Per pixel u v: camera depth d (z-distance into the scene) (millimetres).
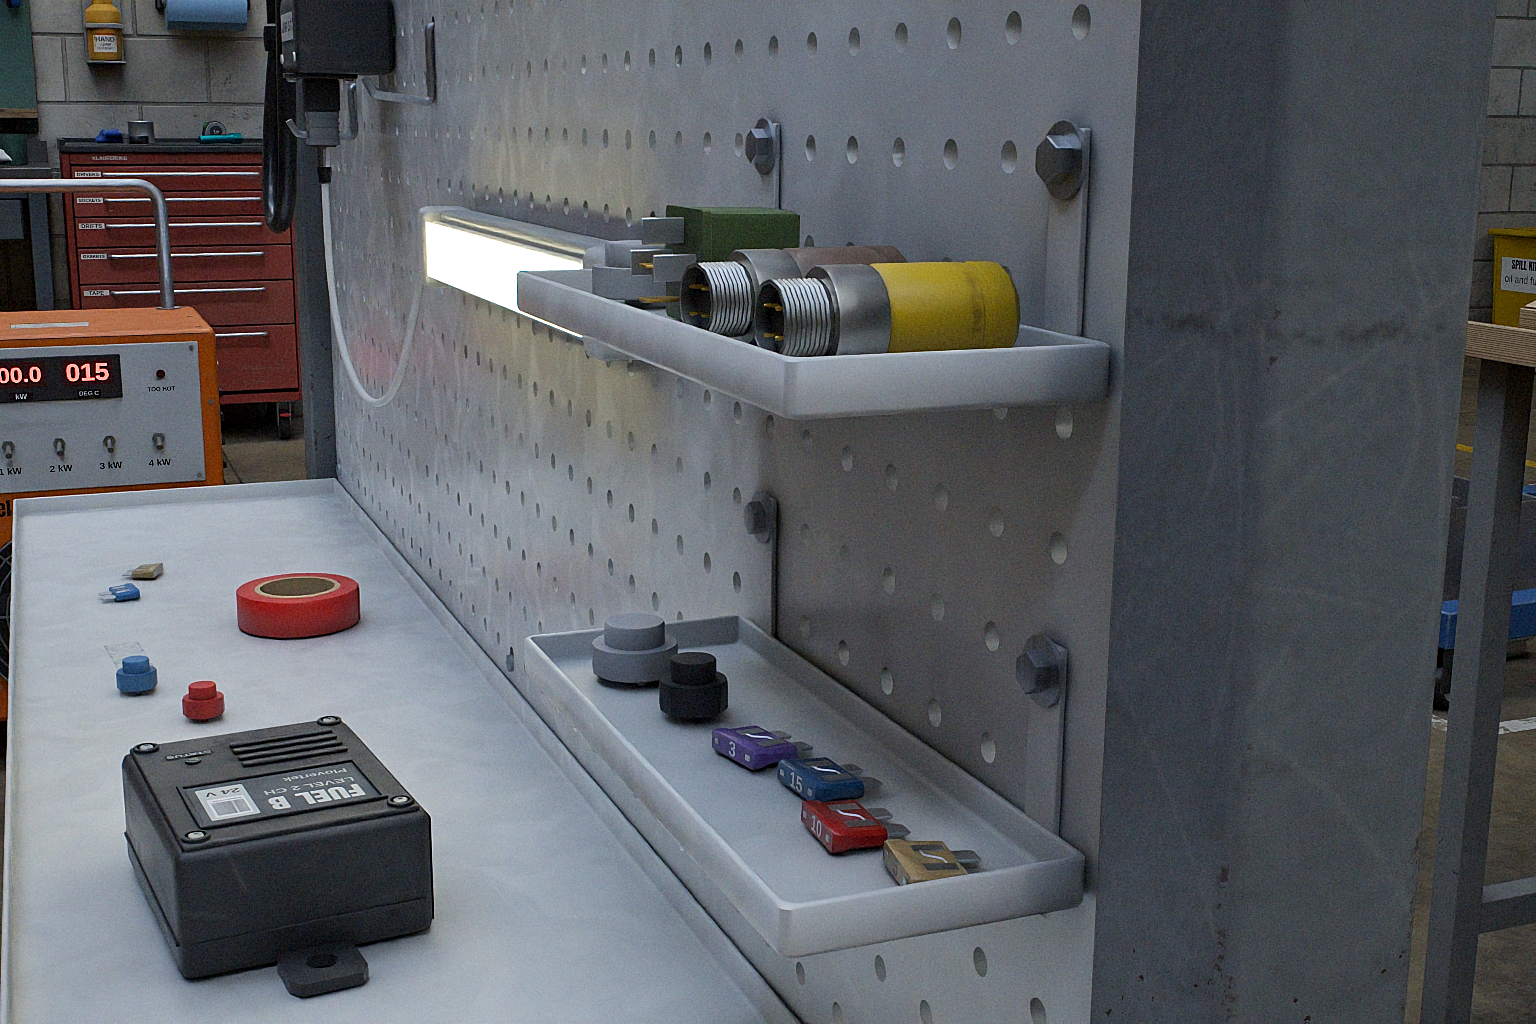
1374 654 288
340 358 1205
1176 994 302
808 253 379
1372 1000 303
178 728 777
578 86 643
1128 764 311
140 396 2885
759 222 416
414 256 944
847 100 434
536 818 680
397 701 815
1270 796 285
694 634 519
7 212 5292
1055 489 358
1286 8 259
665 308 464
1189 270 284
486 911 600
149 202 5625
